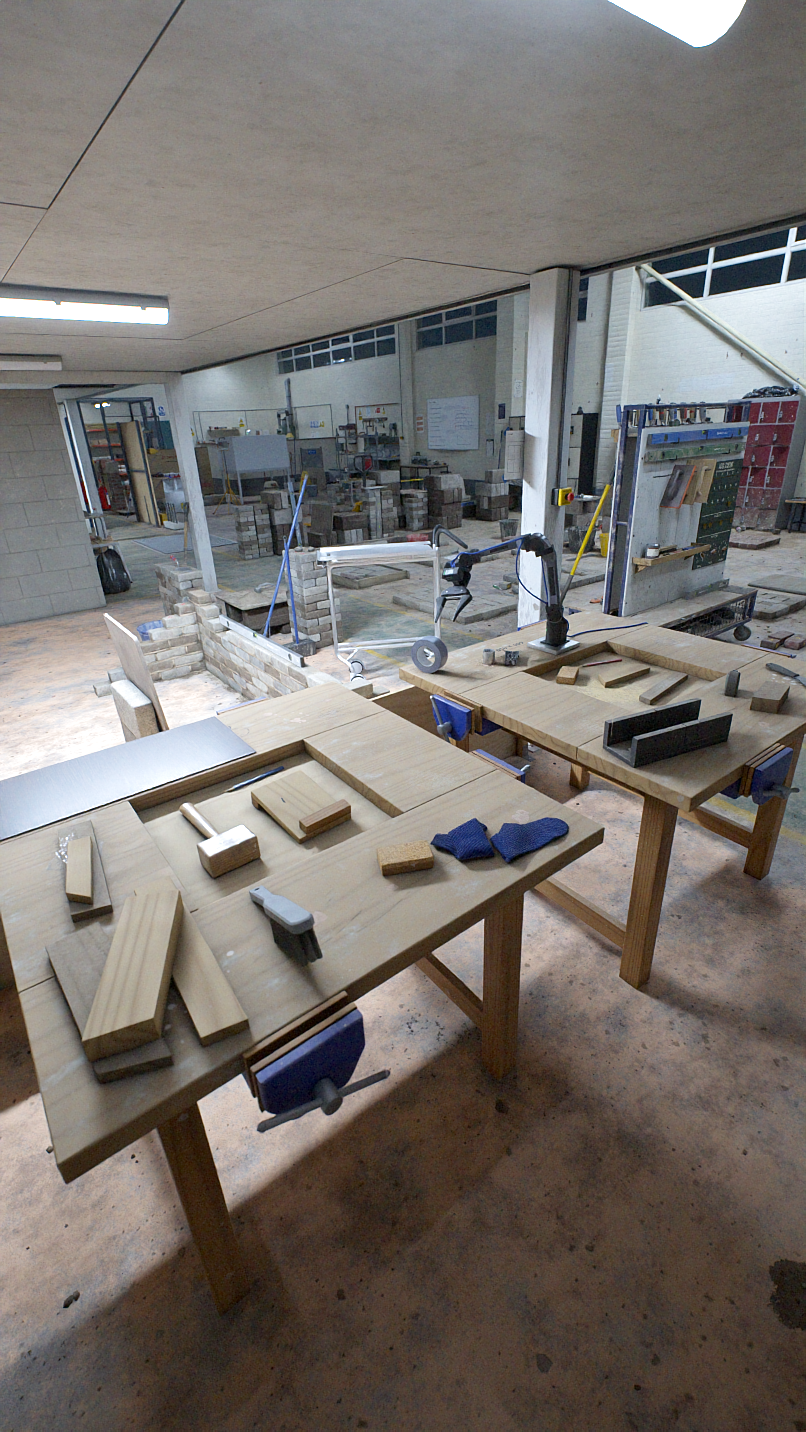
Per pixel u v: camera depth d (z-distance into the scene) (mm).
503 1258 1365
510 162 1480
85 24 922
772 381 8942
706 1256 1354
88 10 892
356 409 16988
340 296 2936
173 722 3955
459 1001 1819
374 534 9856
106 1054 896
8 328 3399
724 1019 1877
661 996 1960
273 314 3325
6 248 1982
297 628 5180
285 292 2803
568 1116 1636
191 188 1557
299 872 1287
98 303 2628
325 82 1102
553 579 2357
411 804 1500
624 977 2012
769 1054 1770
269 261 2272
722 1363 1201
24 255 2073
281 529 8850
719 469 4401
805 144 1457
